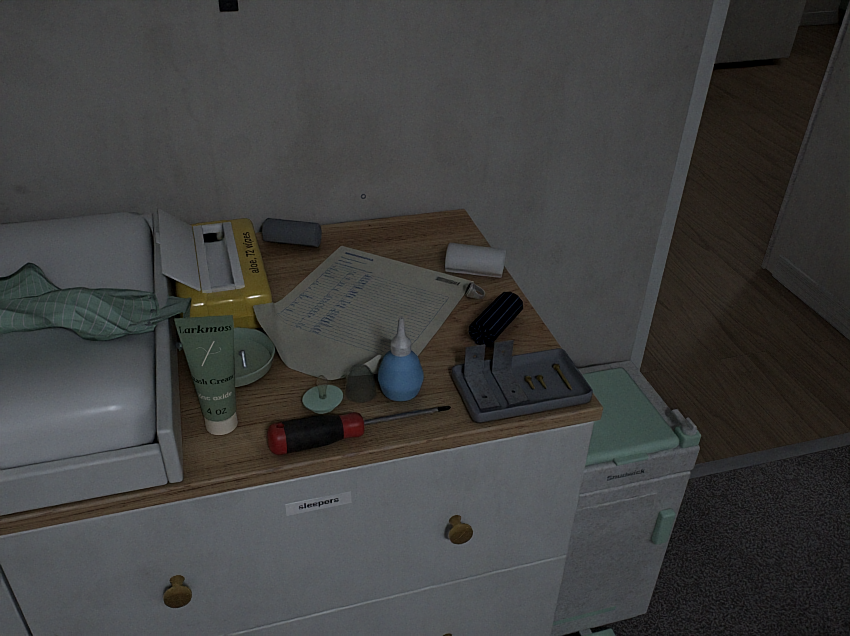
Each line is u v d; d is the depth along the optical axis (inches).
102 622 33.97
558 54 46.95
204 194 45.74
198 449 32.30
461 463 34.63
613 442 51.31
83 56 39.78
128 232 39.29
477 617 42.09
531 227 53.69
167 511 31.31
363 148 46.88
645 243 57.40
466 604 41.09
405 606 39.65
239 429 33.31
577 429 35.52
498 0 44.06
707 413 86.27
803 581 68.81
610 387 55.83
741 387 90.04
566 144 50.68
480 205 51.50
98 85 40.75
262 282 38.65
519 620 43.46
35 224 39.19
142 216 42.28
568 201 53.31
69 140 41.92
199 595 34.75
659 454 51.95
